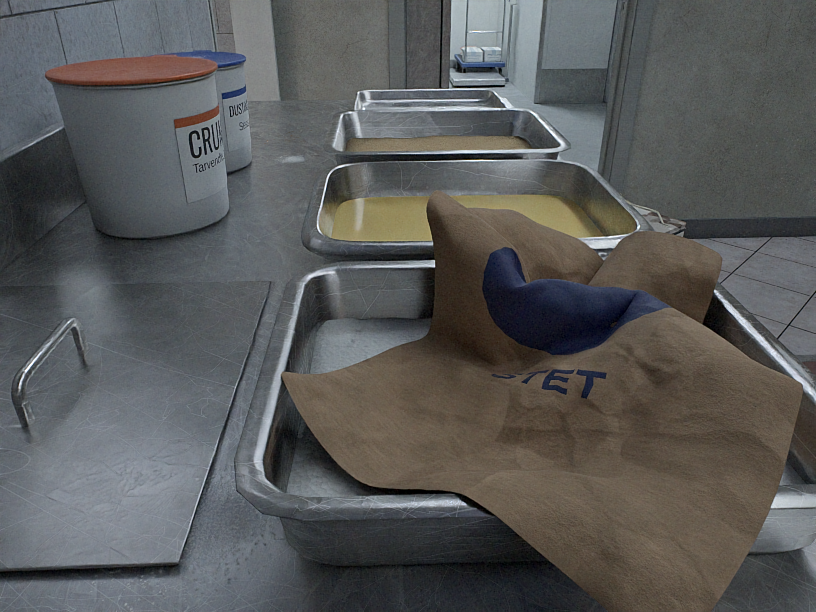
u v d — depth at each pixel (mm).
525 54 6066
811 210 2950
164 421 423
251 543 341
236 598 312
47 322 540
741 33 2562
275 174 925
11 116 700
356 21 2485
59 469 384
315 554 313
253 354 504
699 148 2786
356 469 337
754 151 2803
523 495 278
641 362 331
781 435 286
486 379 386
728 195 2898
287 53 2532
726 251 2855
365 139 998
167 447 401
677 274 440
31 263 658
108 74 660
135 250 686
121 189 680
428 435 368
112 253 679
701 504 272
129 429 416
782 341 2186
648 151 2784
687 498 276
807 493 285
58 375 471
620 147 2757
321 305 493
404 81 2590
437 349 454
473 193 765
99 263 657
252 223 754
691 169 2831
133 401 443
